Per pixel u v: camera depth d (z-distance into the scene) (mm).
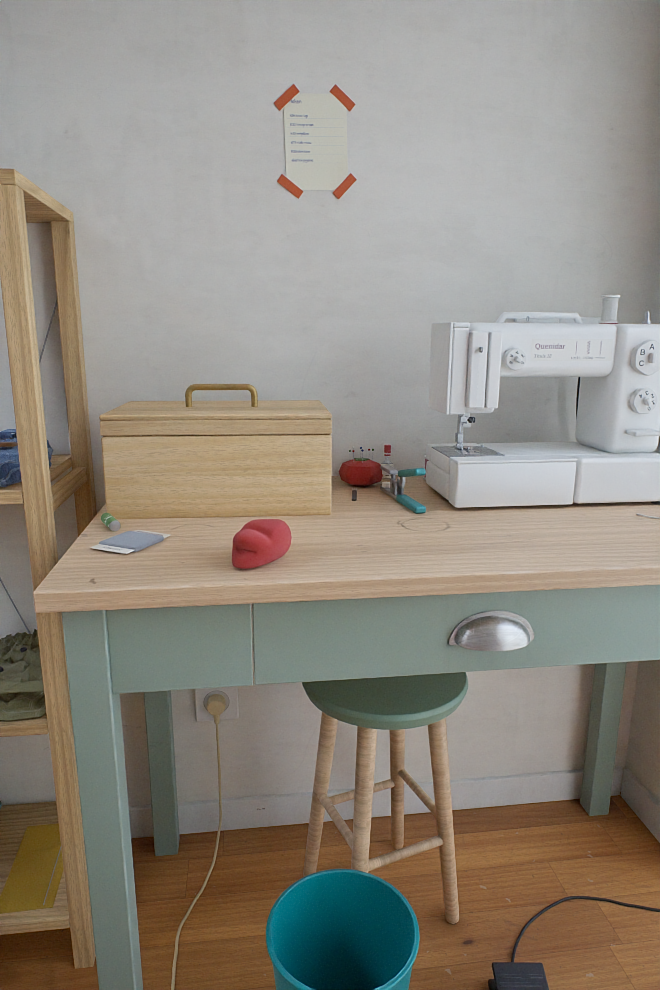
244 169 1111
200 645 740
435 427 1258
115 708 754
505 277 1209
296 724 1366
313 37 1079
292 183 1124
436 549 818
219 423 927
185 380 1178
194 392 1185
